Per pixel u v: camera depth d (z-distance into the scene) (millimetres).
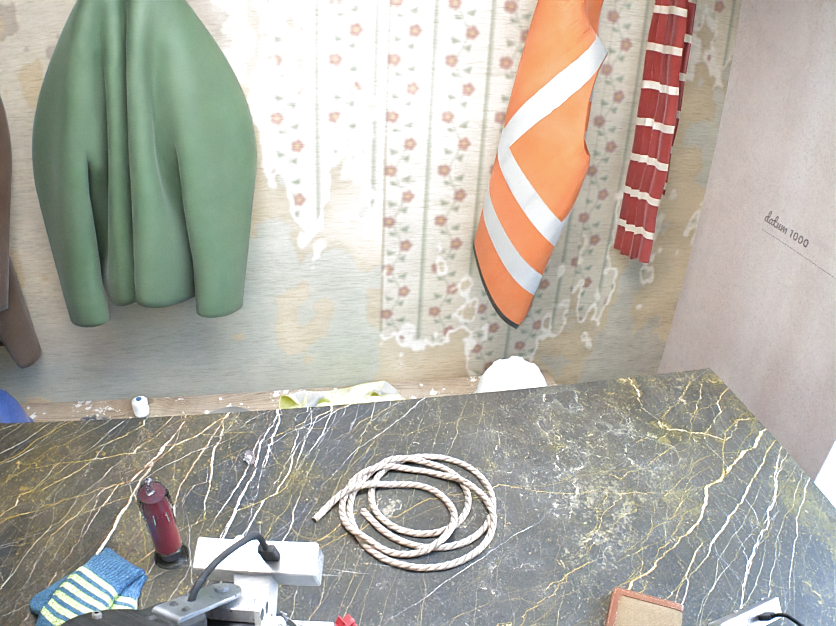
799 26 1195
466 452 1118
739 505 1004
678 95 1335
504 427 1183
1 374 1500
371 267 1560
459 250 1583
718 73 1463
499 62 1361
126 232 1226
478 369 1785
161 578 837
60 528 892
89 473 1006
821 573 859
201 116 1180
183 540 904
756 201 1428
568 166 1287
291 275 1529
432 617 816
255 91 1294
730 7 1377
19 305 1356
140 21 1062
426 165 1454
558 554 919
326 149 1390
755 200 1432
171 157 1210
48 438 1071
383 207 1487
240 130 1259
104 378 1569
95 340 1510
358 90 1337
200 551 416
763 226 1411
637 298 1770
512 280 1439
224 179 1261
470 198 1517
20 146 1235
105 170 1200
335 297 1583
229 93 1219
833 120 1145
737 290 1528
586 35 1181
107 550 852
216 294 1316
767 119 1353
